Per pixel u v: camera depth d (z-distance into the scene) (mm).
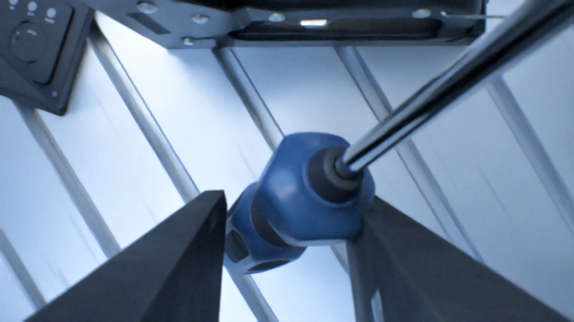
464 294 60
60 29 227
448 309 56
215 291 114
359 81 239
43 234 246
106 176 241
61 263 246
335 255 234
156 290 64
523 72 221
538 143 224
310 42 217
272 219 106
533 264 227
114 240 256
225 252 161
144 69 236
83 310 59
